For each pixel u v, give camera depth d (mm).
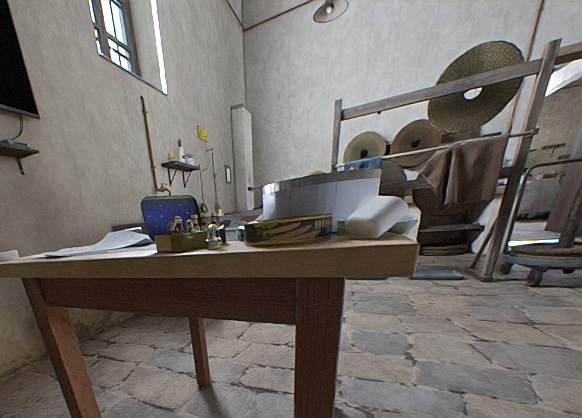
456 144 2090
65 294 527
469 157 2079
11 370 1618
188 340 1837
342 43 3786
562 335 1408
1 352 1562
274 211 388
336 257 237
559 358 1225
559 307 1732
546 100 6095
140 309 449
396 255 216
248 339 1754
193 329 1203
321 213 348
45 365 1700
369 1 3529
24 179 1599
